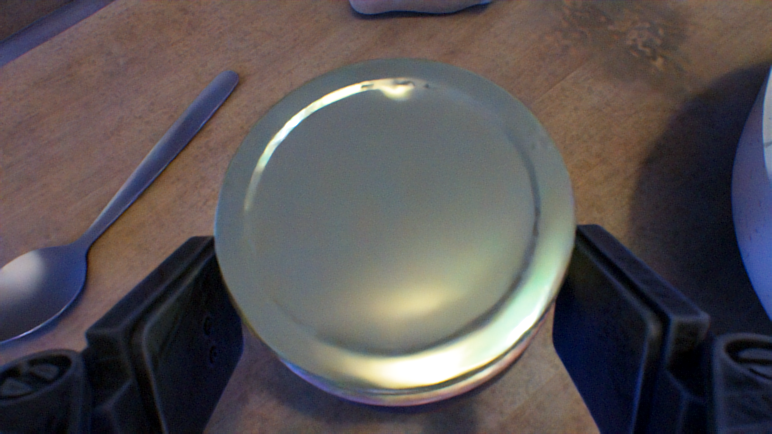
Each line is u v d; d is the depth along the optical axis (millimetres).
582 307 91
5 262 241
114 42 290
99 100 274
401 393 83
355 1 267
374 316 85
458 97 101
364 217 93
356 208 94
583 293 91
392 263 89
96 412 63
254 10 289
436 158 96
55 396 58
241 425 201
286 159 99
